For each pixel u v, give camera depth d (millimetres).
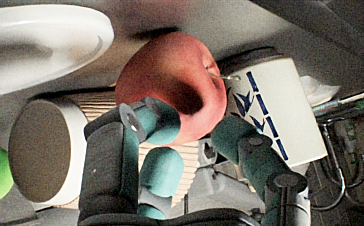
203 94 315
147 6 284
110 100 429
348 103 1876
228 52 455
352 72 880
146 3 279
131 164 210
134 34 327
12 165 427
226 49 441
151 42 329
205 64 342
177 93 309
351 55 682
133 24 307
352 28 763
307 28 459
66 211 788
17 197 649
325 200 3064
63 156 391
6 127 497
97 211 186
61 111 393
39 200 405
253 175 261
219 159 1344
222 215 178
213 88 323
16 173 424
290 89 461
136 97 316
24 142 419
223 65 485
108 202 188
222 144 287
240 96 461
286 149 447
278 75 460
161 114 270
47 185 401
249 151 270
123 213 183
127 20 297
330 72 795
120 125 223
